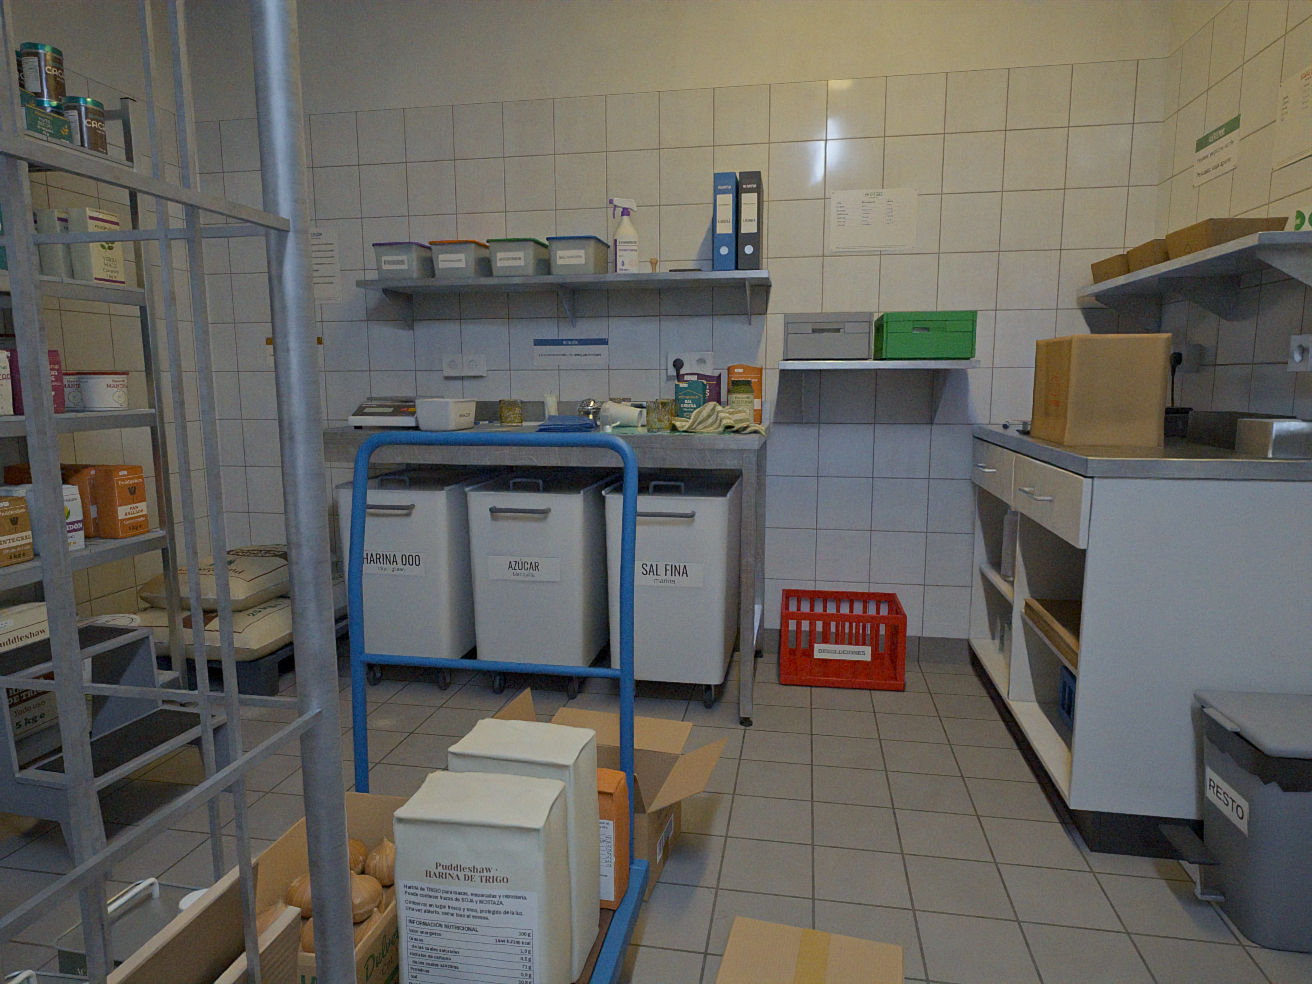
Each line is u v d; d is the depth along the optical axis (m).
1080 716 1.817
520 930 0.997
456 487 2.727
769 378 3.043
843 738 2.443
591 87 3.011
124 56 2.964
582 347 3.151
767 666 3.051
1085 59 2.712
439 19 3.075
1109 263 2.578
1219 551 1.719
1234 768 1.582
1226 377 2.251
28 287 0.281
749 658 2.494
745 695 2.513
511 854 0.991
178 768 2.269
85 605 2.854
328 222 3.267
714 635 2.549
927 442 2.974
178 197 0.340
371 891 1.312
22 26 2.580
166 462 2.552
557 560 2.603
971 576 3.013
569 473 3.146
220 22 3.231
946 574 3.028
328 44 3.165
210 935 0.399
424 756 2.336
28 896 1.710
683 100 2.959
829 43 2.845
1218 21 2.341
